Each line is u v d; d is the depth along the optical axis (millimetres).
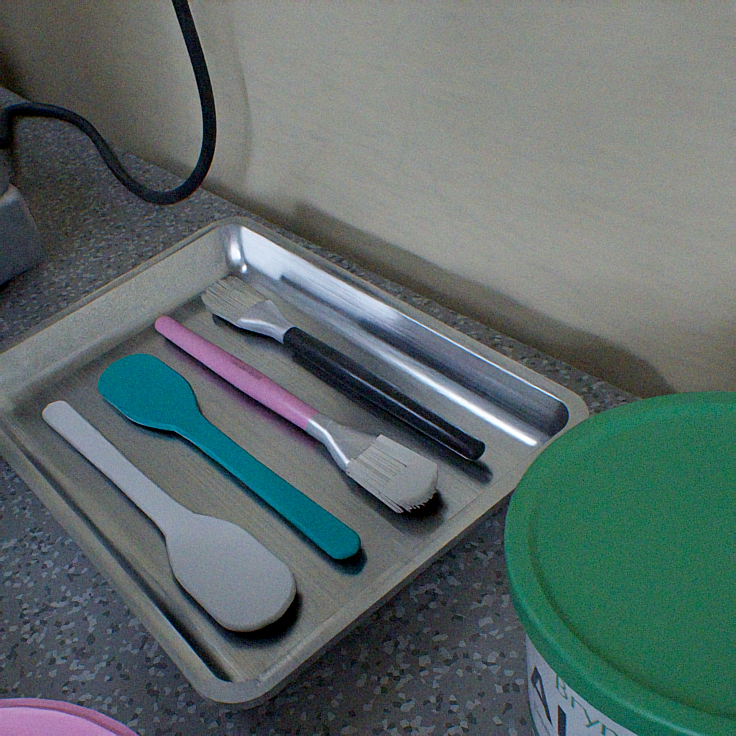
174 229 468
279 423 346
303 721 258
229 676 270
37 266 469
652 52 262
